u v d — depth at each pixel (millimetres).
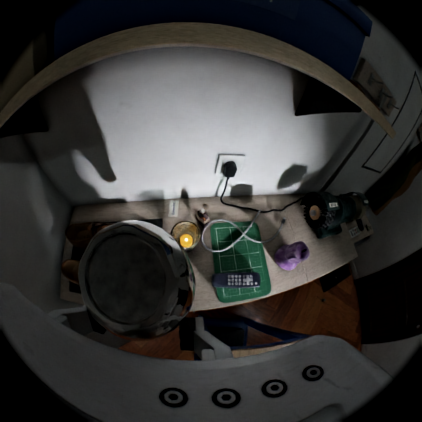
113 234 67
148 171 441
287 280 459
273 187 616
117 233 68
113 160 372
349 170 572
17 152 144
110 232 67
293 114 332
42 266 253
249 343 944
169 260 65
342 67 76
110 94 218
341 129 366
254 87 269
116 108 252
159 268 64
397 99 170
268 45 71
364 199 472
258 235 538
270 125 363
